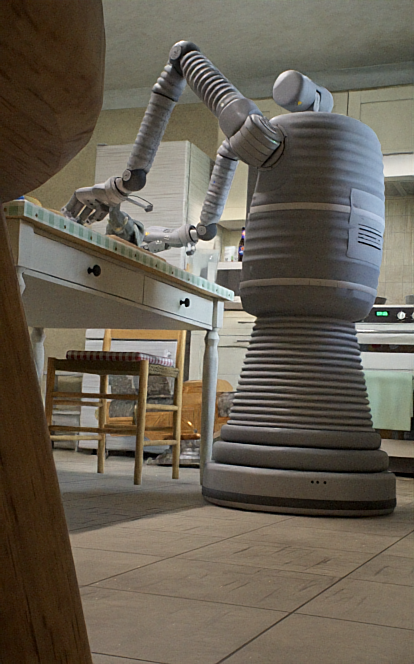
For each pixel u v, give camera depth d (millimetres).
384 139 5177
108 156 5406
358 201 2718
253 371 2766
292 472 2564
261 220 2733
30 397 244
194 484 3481
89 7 171
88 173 6207
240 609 1284
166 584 1440
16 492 238
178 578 1496
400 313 4720
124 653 1027
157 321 3265
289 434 2612
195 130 5949
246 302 2805
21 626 240
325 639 1141
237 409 2771
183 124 5984
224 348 5130
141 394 3344
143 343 5218
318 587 1485
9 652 240
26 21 149
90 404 3747
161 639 1096
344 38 5110
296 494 2548
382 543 2072
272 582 1505
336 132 2710
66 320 3402
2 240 241
